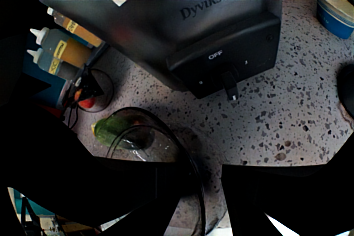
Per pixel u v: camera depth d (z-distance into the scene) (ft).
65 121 2.240
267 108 0.381
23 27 0.361
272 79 0.388
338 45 0.181
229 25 0.226
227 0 0.167
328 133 0.220
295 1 0.324
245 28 0.207
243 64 0.307
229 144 0.426
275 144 0.337
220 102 0.487
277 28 0.187
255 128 0.390
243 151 0.393
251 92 0.427
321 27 0.238
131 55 0.317
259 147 0.366
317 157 0.231
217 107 0.488
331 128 0.214
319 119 0.253
